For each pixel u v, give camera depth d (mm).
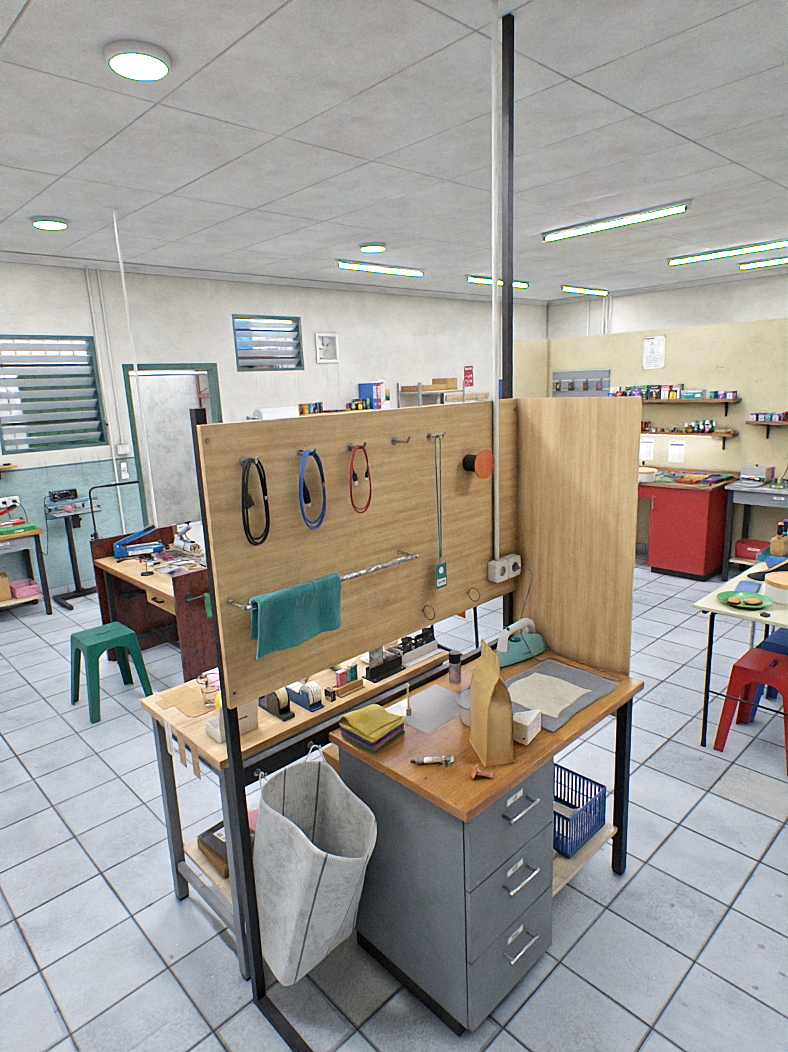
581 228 5247
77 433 6256
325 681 2319
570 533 2371
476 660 2483
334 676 2356
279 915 1871
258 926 1931
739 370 5683
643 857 2513
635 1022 1890
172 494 8867
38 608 5739
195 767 1992
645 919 2234
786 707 2951
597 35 2314
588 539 2322
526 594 2570
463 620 5010
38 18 2071
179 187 3822
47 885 2509
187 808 2920
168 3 2013
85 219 4450
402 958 1986
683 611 5005
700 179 4146
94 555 4349
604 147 3461
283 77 2515
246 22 2131
